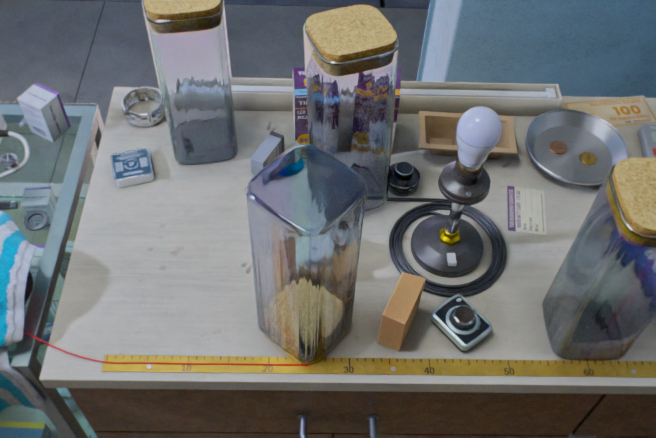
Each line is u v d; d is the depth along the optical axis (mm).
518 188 1066
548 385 878
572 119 1140
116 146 1094
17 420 1448
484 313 935
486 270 976
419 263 976
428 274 970
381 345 903
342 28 846
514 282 966
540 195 1059
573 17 1364
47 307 942
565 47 1421
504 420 1007
